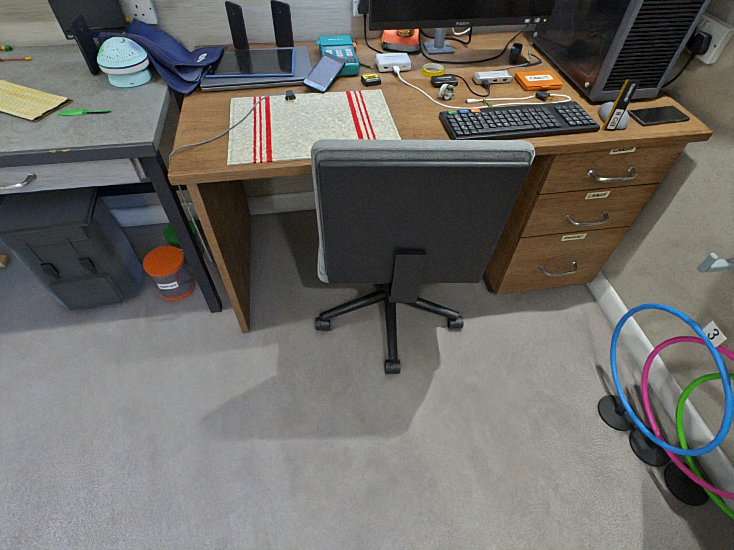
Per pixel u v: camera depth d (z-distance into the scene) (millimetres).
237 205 1609
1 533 1138
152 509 1182
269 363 1478
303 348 1519
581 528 1177
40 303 1617
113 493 1206
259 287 1691
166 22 1329
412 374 1464
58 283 1462
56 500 1191
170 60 1182
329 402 1393
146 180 1746
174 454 1277
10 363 1455
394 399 1404
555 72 1328
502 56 1394
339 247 971
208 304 1563
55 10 1182
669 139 1120
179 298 1637
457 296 1685
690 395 1319
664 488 1248
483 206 871
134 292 1623
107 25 1236
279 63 1257
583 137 1095
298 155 1009
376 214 883
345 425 1345
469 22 1200
